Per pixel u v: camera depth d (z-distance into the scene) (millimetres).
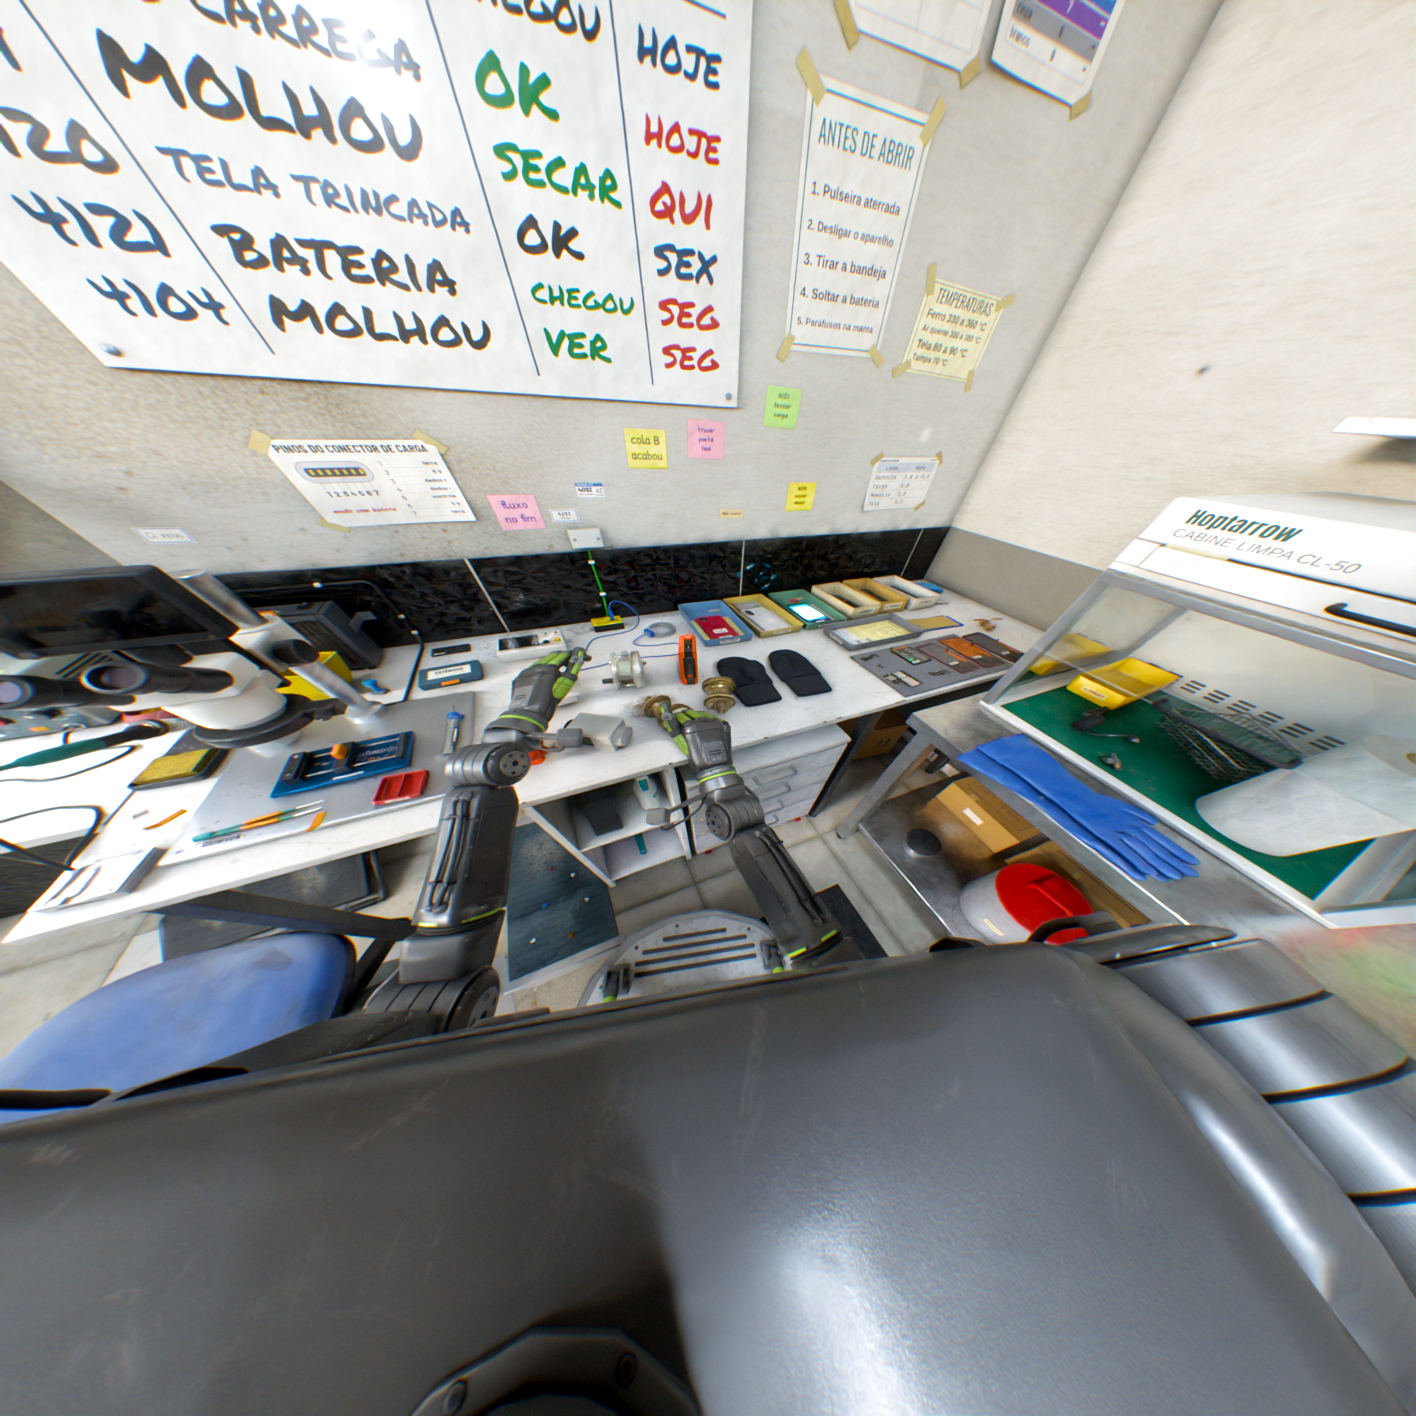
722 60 437
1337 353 564
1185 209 636
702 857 1218
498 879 399
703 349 630
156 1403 56
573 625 937
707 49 428
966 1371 61
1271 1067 114
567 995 920
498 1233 68
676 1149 77
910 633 943
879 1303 65
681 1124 80
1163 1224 73
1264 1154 93
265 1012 582
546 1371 58
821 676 792
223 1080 107
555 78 408
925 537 1184
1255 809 492
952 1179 76
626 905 1091
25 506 499
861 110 504
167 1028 562
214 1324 60
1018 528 1023
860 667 851
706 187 502
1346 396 569
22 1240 65
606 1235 69
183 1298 62
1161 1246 71
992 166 595
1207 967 133
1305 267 564
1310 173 538
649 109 443
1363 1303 80
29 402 442
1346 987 395
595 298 541
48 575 289
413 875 1126
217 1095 82
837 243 595
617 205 487
